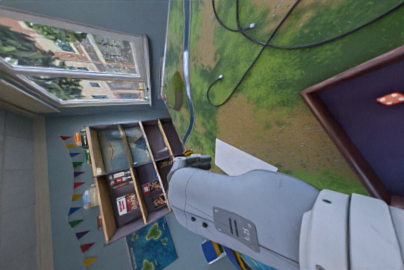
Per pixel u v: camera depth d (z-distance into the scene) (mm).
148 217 1724
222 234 107
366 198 69
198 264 1820
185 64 564
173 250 1774
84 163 1857
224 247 1857
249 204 87
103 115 2298
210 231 115
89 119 2172
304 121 221
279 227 75
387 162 150
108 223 1495
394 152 144
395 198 148
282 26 207
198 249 1904
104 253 1520
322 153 211
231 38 303
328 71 176
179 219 141
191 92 598
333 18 158
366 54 145
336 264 51
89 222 1594
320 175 224
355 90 155
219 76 384
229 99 376
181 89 685
